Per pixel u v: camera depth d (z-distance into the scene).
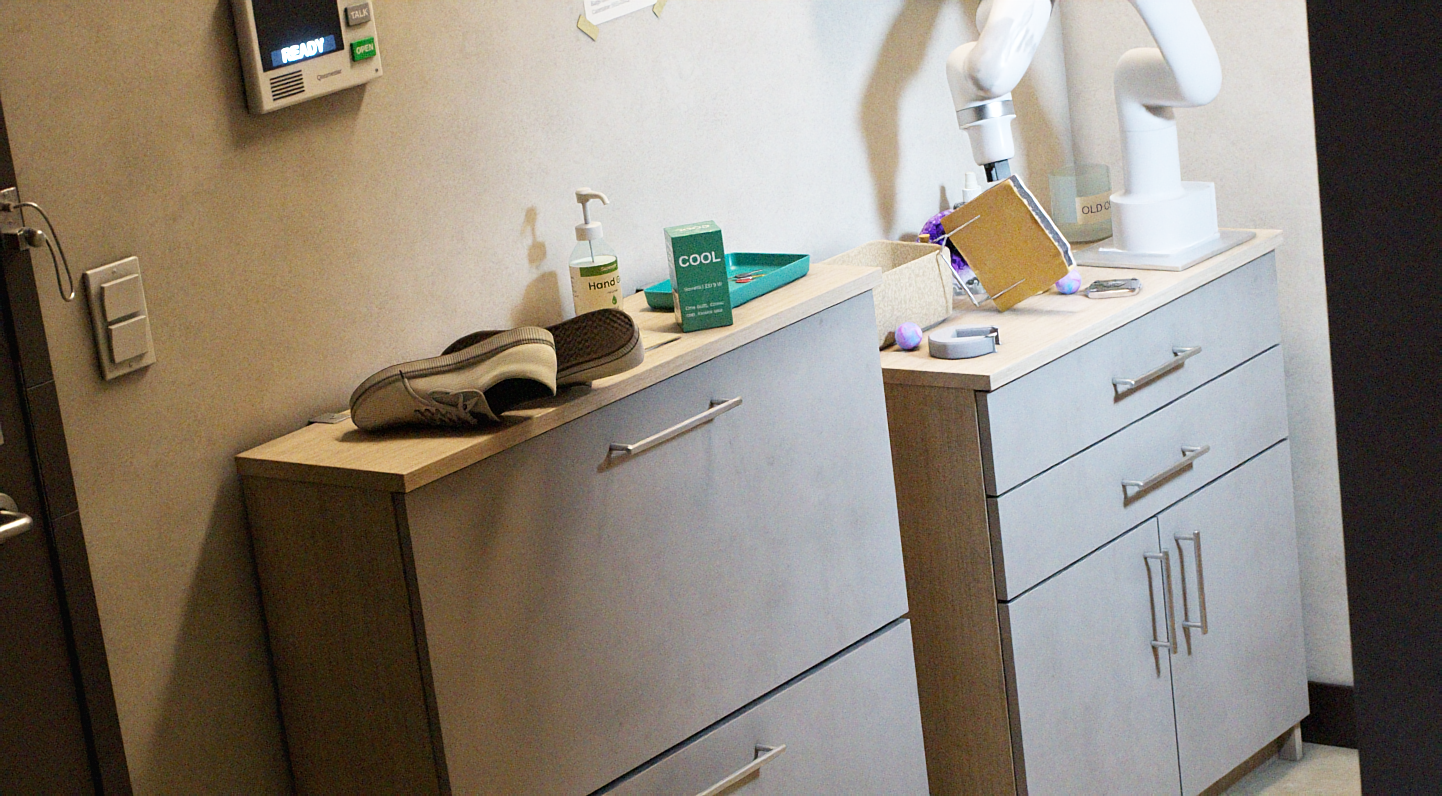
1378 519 1.620
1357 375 1.603
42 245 3.362
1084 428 4.357
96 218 3.481
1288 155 4.731
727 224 4.321
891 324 4.335
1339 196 1.578
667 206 4.221
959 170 4.730
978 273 4.440
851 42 4.499
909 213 4.642
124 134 3.501
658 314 4.041
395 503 3.521
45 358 3.434
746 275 4.142
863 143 4.541
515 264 4.004
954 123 4.709
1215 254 4.603
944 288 4.413
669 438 3.852
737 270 4.201
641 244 4.187
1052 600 4.333
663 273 4.227
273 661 3.744
